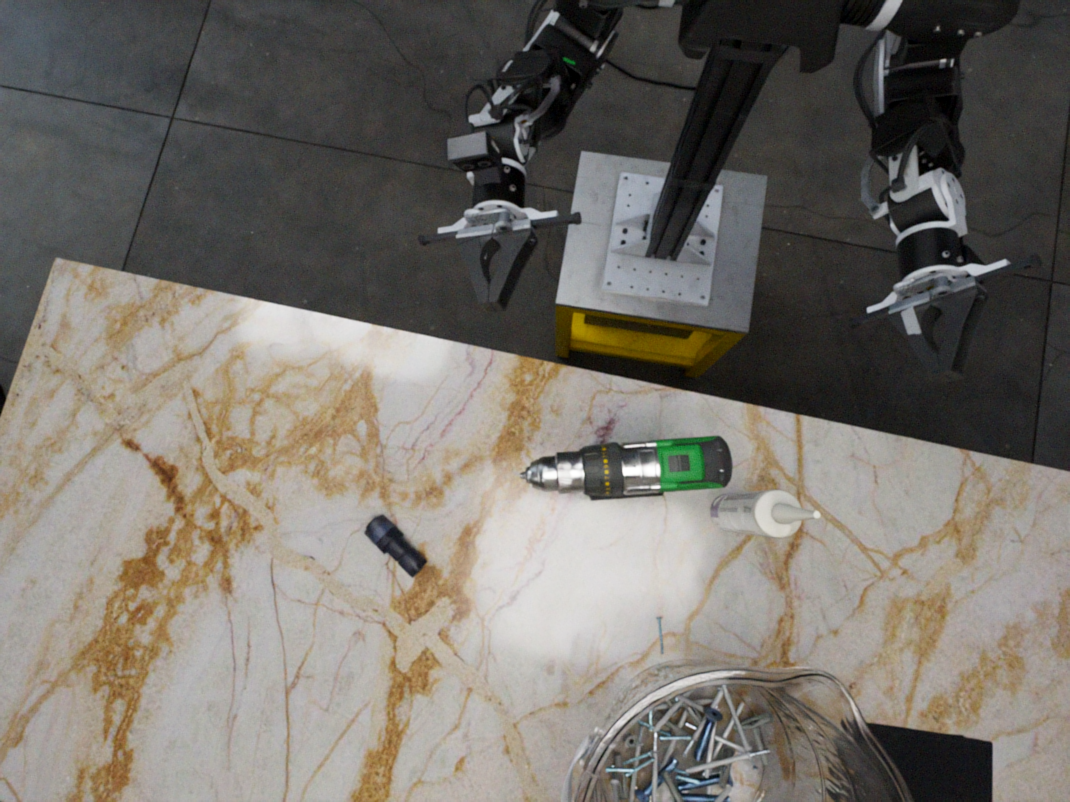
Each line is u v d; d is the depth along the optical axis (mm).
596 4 671
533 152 780
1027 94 1815
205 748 889
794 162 1816
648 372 1742
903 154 698
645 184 1315
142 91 1947
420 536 920
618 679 878
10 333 1845
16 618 929
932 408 1692
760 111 1845
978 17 584
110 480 954
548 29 785
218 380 970
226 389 968
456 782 867
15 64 1982
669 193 1030
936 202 688
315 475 941
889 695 859
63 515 949
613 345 1606
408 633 900
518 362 953
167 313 991
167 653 911
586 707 874
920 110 722
